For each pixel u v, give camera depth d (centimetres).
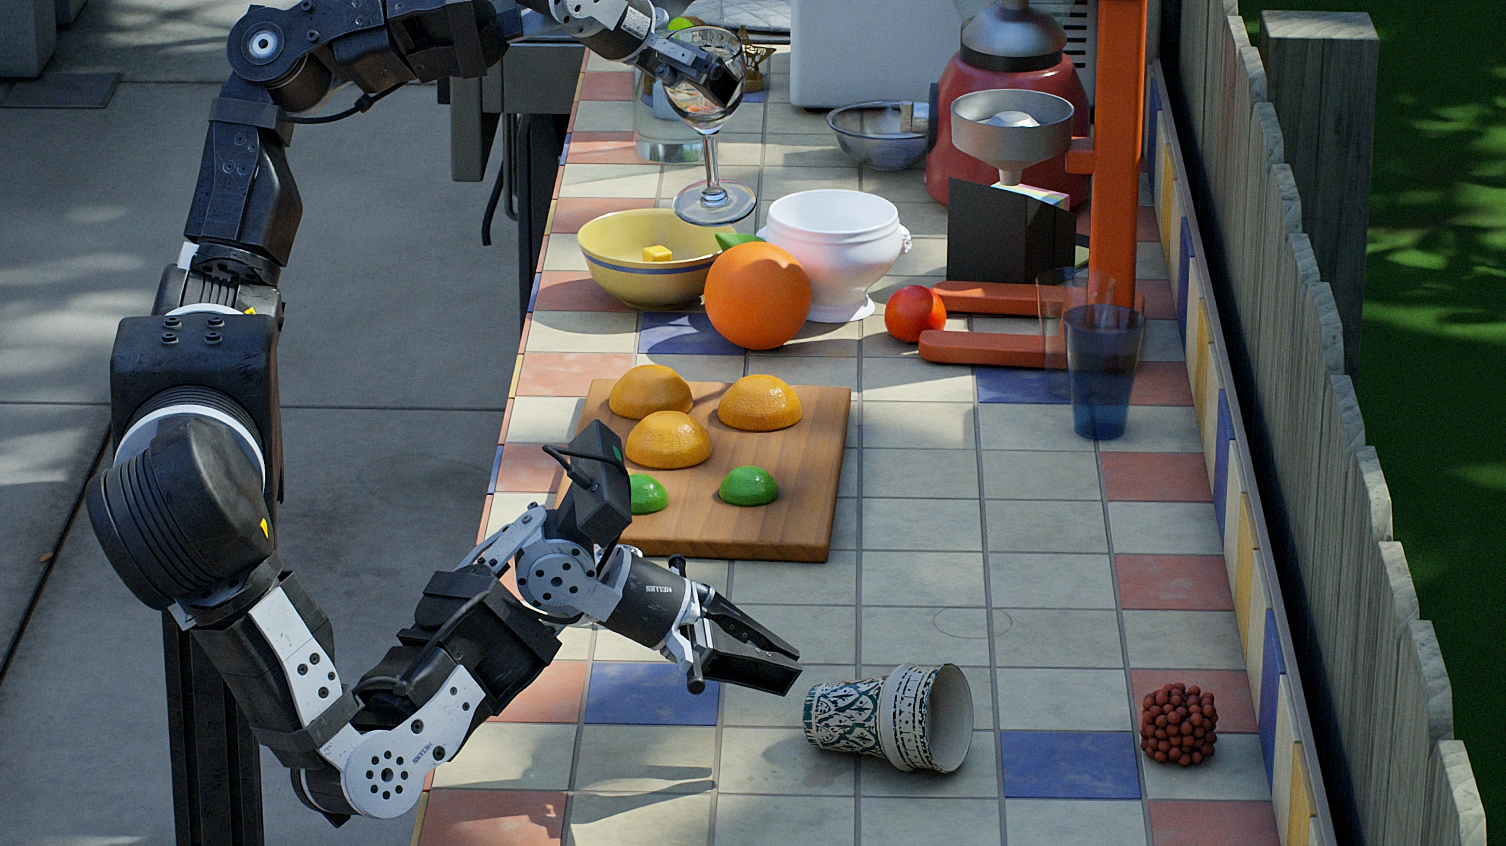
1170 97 422.3
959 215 376.4
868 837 278.3
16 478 561.6
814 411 345.8
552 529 277.6
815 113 428.4
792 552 320.5
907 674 285.3
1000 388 355.8
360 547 540.8
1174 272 374.6
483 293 631.1
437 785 285.0
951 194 376.2
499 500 332.2
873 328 369.3
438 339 612.6
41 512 550.7
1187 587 317.0
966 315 372.7
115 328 616.2
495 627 272.6
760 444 338.9
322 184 679.5
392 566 535.1
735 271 359.3
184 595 262.2
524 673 274.9
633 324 369.9
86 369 600.3
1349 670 267.7
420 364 602.9
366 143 699.9
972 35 354.5
